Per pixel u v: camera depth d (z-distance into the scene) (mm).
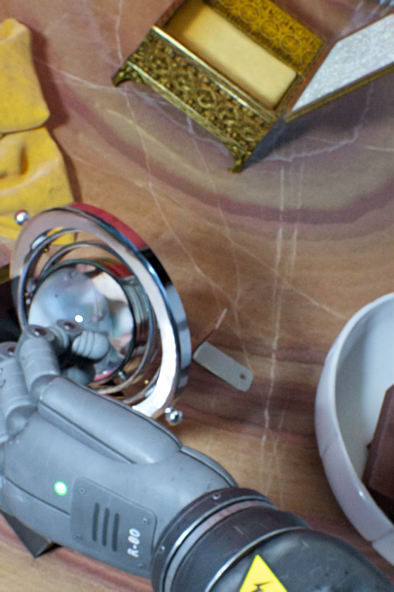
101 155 1228
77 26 1289
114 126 1251
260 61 1324
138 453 609
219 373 1171
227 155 1297
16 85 1162
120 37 1307
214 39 1310
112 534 618
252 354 1200
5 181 1155
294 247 1280
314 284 1270
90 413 617
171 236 1220
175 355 921
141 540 611
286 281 1256
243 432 1157
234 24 1341
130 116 1265
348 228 1323
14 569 1008
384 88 1444
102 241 953
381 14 1502
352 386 1215
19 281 993
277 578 567
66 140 1218
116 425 613
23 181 1168
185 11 1313
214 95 1274
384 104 1432
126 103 1270
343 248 1308
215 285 1217
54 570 1022
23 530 1012
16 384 654
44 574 1017
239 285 1229
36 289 969
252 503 595
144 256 907
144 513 606
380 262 1321
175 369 926
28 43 1205
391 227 1350
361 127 1399
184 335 917
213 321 1156
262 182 1301
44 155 1186
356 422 1203
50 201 1150
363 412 1212
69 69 1259
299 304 1250
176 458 608
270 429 1171
